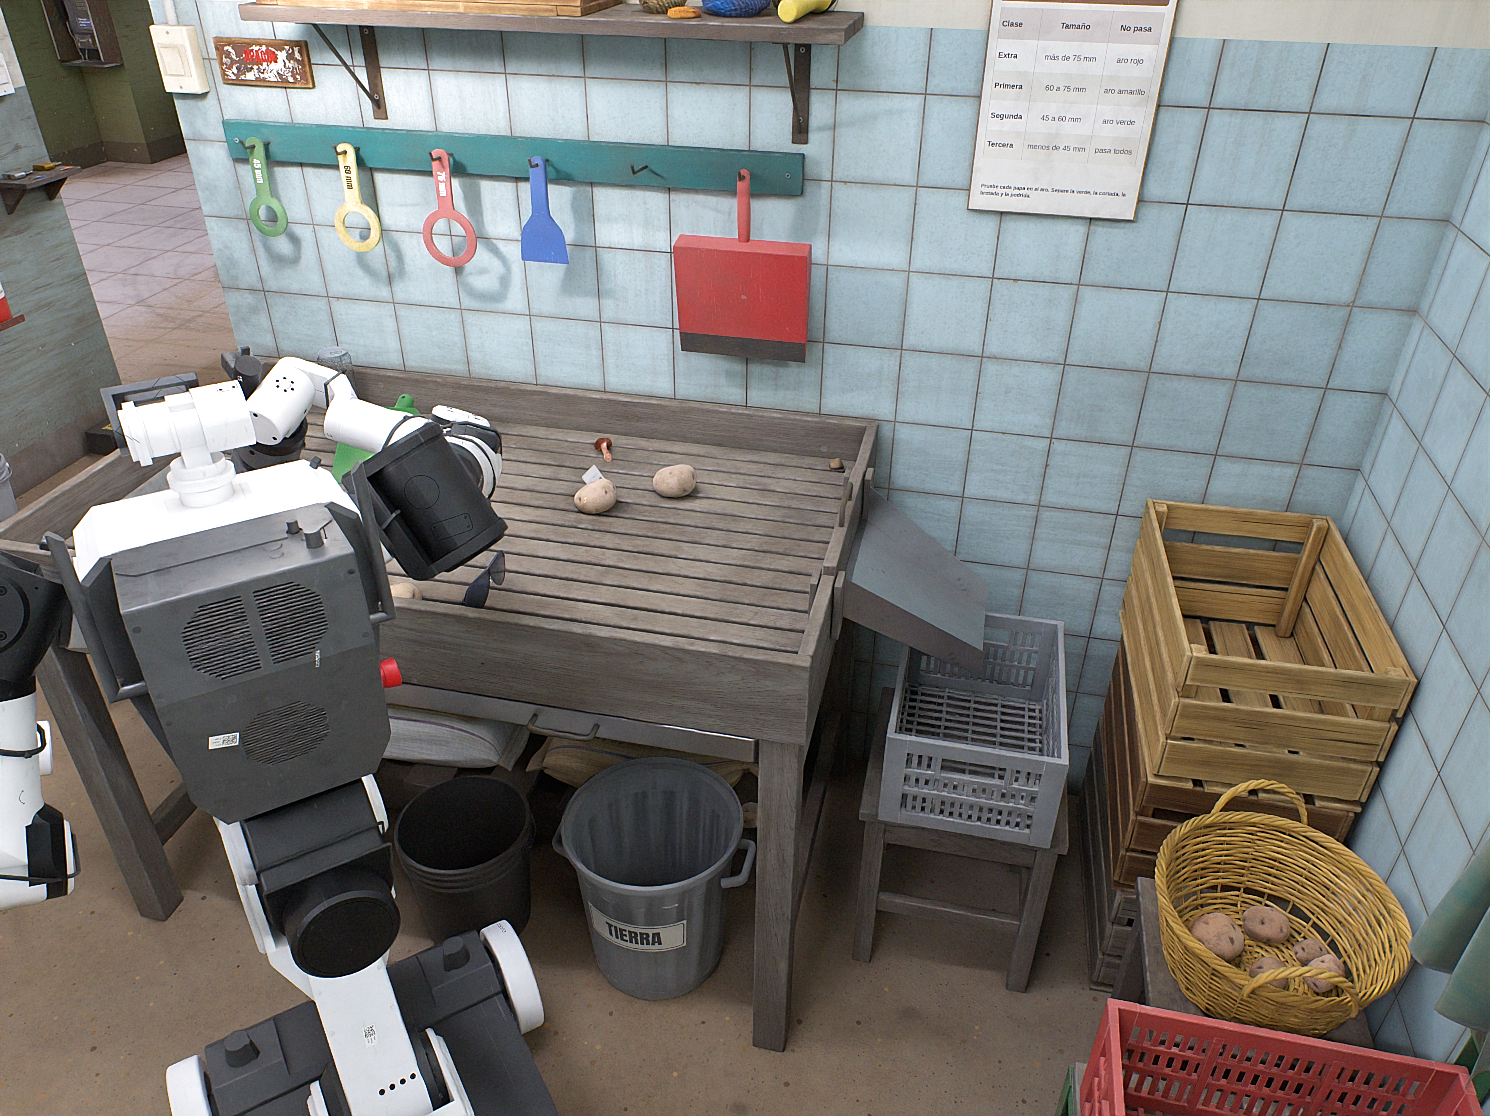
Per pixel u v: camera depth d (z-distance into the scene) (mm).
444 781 2175
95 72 7404
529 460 2160
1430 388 1728
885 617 1732
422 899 2075
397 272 2208
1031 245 1905
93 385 3922
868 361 2085
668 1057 1969
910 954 2161
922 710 2143
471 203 2094
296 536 1039
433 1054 1608
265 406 1458
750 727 1569
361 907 1148
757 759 1633
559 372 2247
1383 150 1710
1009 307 1971
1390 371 1883
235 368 1470
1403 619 1716
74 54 7314
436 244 2156
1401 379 1849
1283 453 2001
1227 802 1797
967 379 2060
